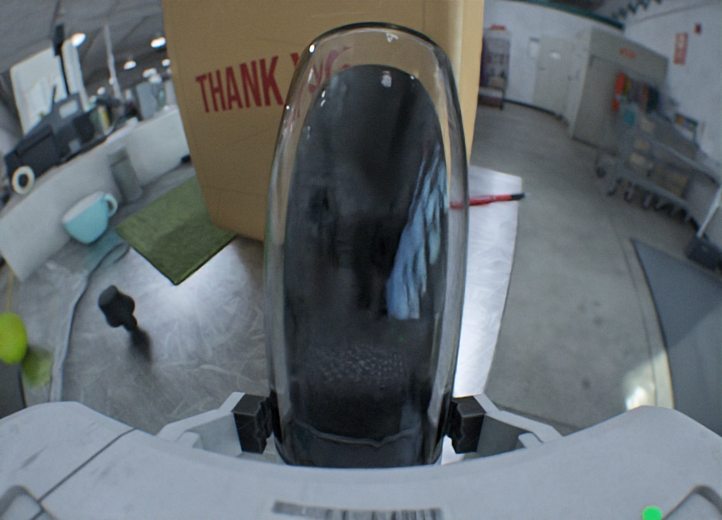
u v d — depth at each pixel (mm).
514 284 1301
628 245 1547
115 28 5727
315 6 134
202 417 71
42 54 574
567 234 1631
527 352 1009
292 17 143
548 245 1538
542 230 1660
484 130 3544
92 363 178
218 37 168
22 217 239
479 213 365
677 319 999
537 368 948
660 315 1044
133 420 148
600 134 3490
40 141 364
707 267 1290
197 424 66
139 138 463
